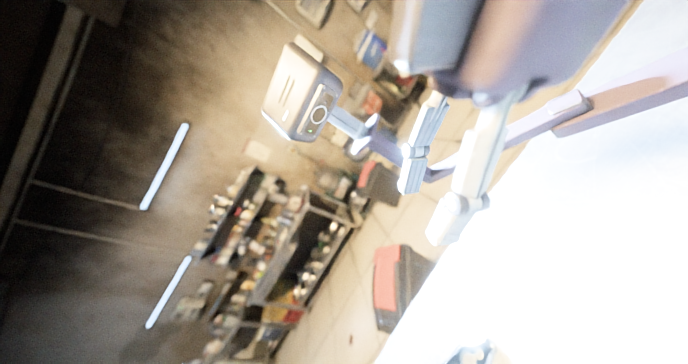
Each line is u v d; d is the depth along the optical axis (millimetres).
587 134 320
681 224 223
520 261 311
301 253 3130
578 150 319
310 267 2889
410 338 405
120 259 2464
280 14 2164
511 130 268
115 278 2514
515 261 316
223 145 2369
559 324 257
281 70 206
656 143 262
